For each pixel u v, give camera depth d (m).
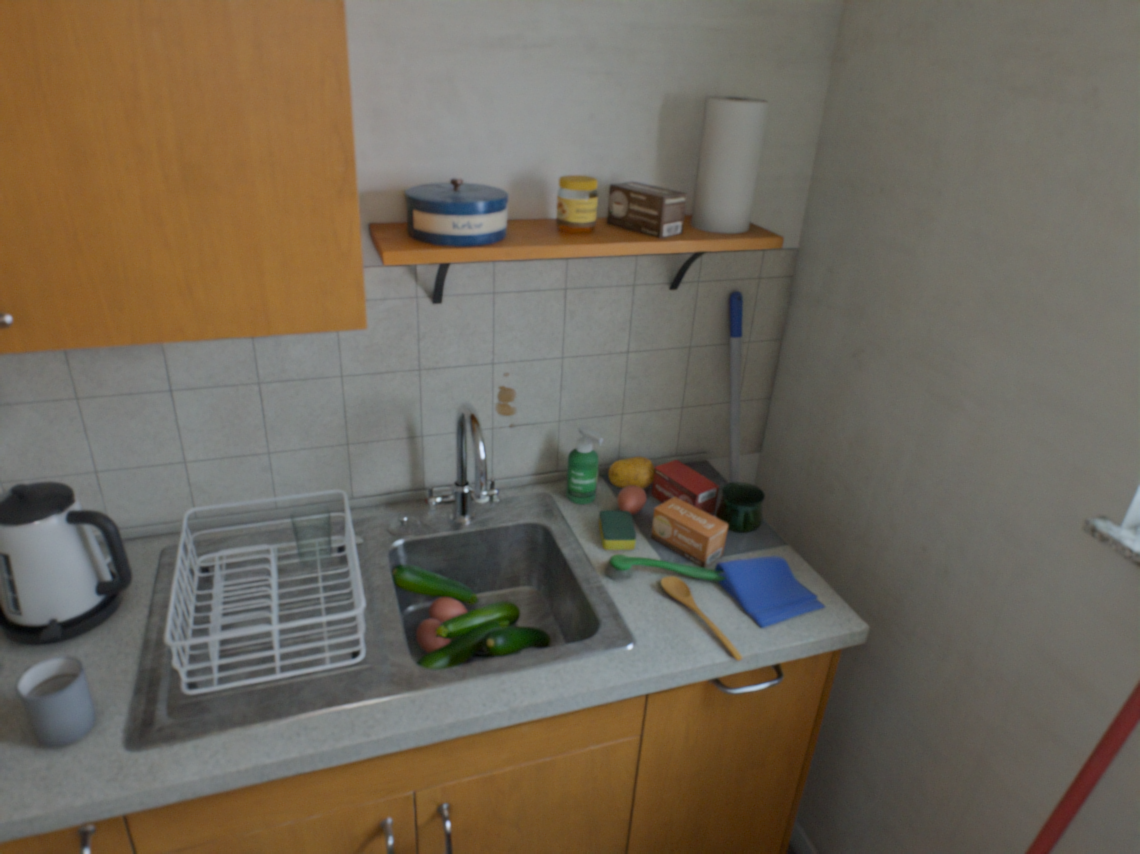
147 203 0.989
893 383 1.489
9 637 1.255
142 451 1.453
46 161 0.935
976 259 1.278
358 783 1.211
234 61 0.951
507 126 1.412
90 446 1.419
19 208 0.948
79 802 1.014
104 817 1.033
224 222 1.027
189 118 0.963
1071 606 1.180
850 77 1.513
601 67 1.419
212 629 1.311
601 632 1.341
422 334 1.528
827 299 1.649
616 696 1.254
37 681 1.098
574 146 1.468
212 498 1.539
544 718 1.281
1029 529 1.236
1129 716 1.014
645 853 1.550
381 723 1.150
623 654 1.300
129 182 0.973
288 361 1.466
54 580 1.235
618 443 1.797
